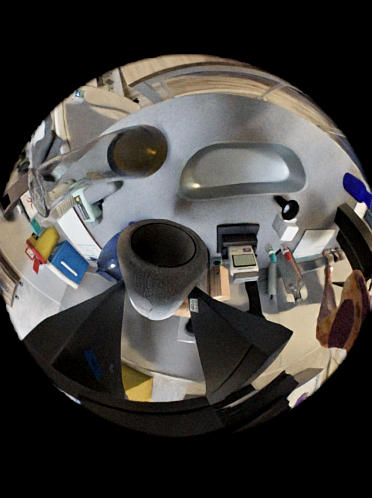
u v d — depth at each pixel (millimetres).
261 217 182
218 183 148
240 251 192
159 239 81
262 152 95
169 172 143
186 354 197
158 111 66
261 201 158
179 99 51
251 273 159
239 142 76
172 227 75
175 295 50
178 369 165
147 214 206
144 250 79
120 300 61
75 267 353
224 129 84
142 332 250
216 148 106
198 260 56
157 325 264
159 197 177
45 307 183
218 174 137
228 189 141
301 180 85
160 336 240
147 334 245
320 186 86
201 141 103
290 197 134
